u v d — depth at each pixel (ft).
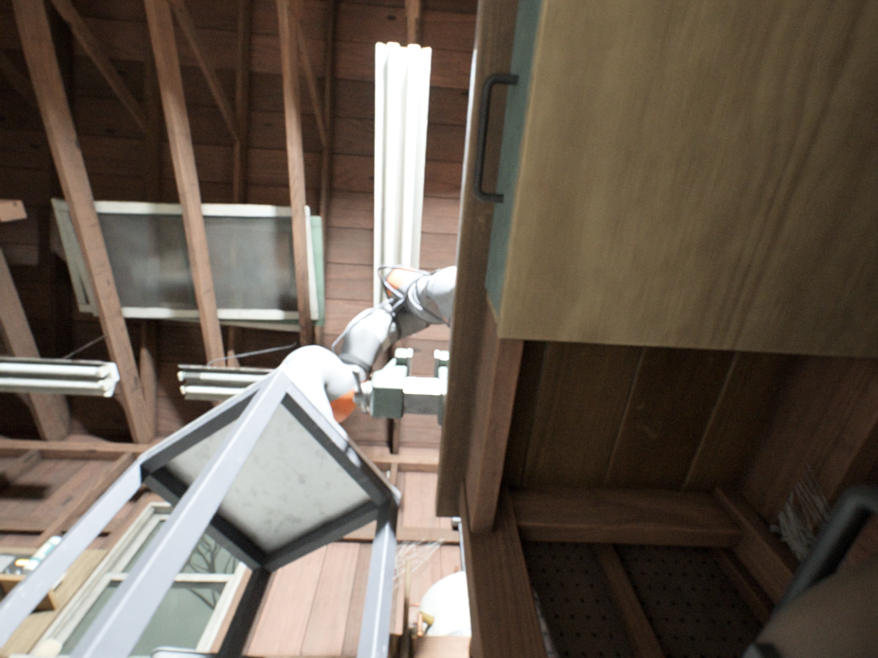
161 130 9.586
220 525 2.766
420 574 7.276
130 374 8.968
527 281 1.524
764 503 2.384
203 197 9.714
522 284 1.528
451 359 2.200
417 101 5.465
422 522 8.304
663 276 1.528
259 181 9.751
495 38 1.637
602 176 1.384
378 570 2.231
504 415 1.855
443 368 2.836
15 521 7.554
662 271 1.520
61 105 6.987
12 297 8.321
